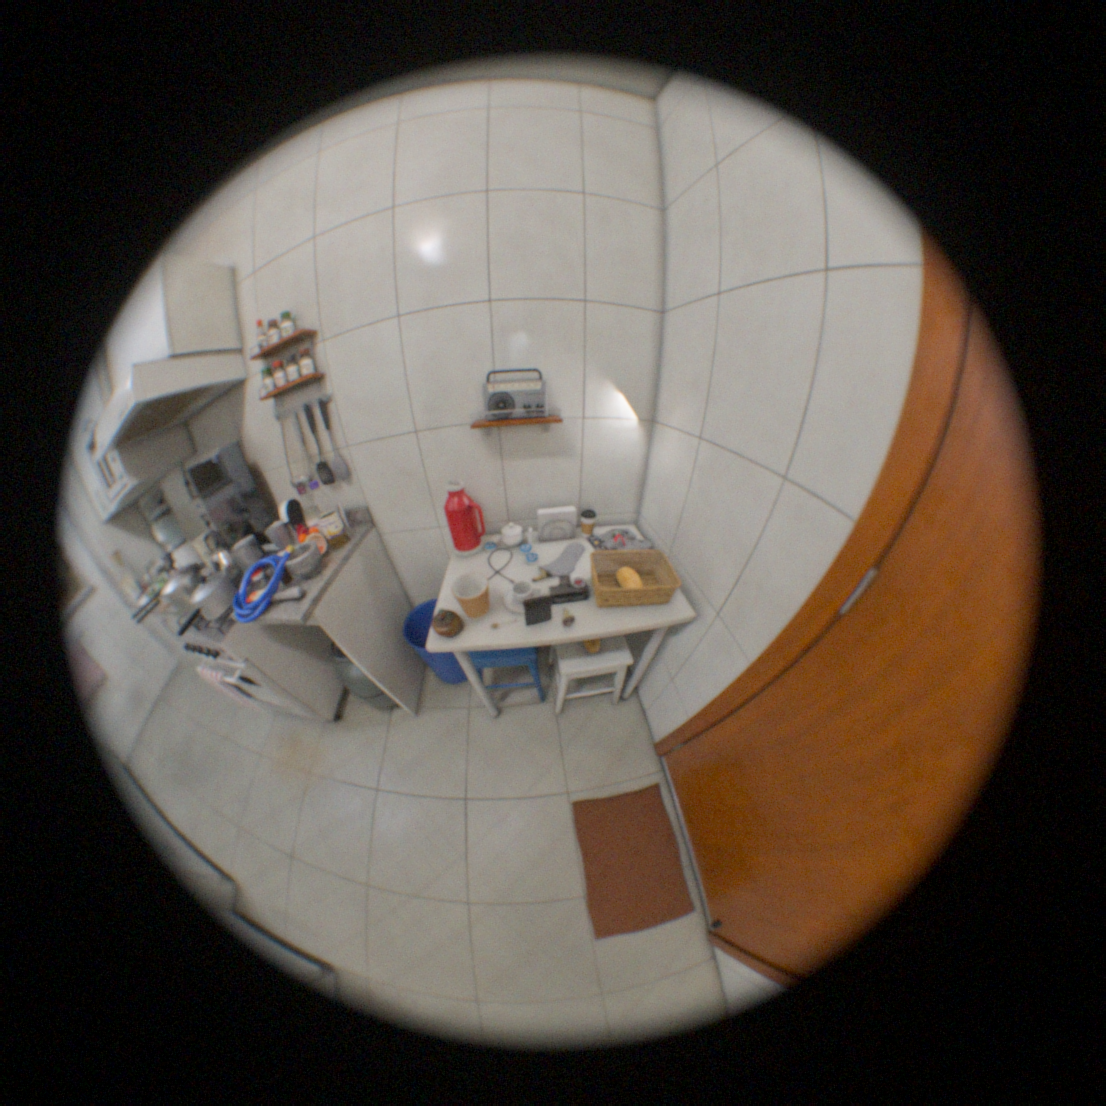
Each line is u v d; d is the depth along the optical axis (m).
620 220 0.403
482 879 0.497
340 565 0.708
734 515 0.525
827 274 0.130
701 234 0.312
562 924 0.356
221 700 0.780
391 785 0.761
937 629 0.096
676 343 0.595
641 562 0.885
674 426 0.719
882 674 0.169
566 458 0.906
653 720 0.985
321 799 0.609
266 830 0.364
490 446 0.844
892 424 0.142
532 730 1.044
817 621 0.300
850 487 0.234
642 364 0.717
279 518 0.834
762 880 0.210
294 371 0.485
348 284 0.415
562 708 1.135
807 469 0.311
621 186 0.317
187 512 0.634
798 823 0.216
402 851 0.535
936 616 0.100
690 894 0.385
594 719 1.081
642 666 0.926
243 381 0.461
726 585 0.570
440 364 0.651
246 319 0.331
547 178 0.300
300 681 0.761
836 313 0.155
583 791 0.809
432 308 0.538
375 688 0.925
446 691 1.191
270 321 0.359
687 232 0.346
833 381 0.214
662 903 0.379
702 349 0.500
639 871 0.507
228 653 0.459
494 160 0.238
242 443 0.593
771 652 0.403
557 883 0.498
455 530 0.856
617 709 1.114
